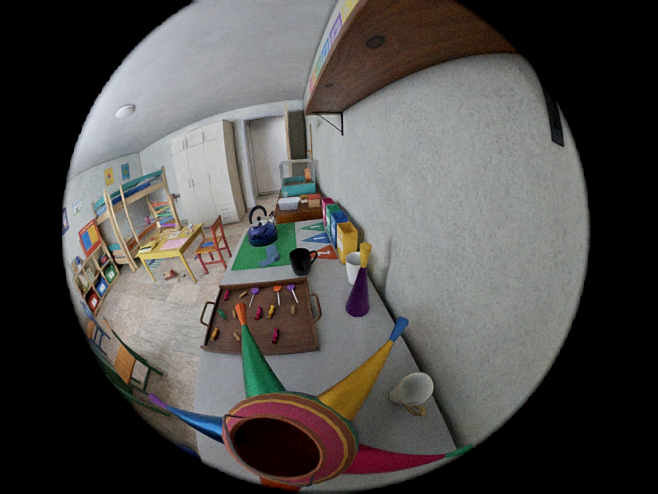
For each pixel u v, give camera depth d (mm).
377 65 220
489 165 150
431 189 301
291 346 403
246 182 3180
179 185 2303
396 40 115
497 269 154
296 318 497
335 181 1129
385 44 135
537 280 72
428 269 338
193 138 2002
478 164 171
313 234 1022
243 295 566
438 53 110
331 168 1190
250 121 3590
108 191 1049
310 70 1385
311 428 95
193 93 1102
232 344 383
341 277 684
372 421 186
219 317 469
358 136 621
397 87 297
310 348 382
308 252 706
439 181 273
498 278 150
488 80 74
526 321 72
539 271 70
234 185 2811
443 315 276
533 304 69
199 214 2683
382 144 459
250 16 269
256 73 1226
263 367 234
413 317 394
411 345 389
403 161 379
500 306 135
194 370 633
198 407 147
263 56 891
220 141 2196
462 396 129
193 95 1153
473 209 201
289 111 2681
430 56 129
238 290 600
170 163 2445
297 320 490
